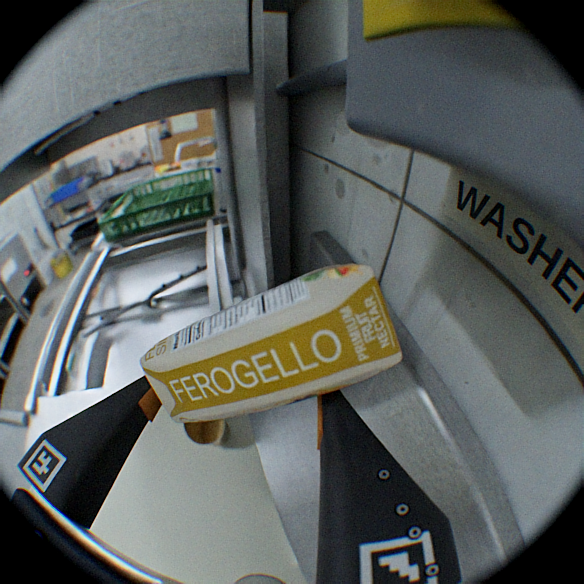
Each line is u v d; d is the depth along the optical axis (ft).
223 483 0.769
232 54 0.340
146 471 0.744
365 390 0.572
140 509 0.574
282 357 0.219
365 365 0.211
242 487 0.762
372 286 0.211
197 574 0.362
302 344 0.214
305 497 0.735
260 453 0.900
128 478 0.686
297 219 1.096
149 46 0.249
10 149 0.198
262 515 0.661
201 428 0.953
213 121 3.090
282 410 1.072
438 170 0.296
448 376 0.361
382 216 0.484
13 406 2.329
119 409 0.219
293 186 1.036
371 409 0.551
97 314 1.889
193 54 0.310
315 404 1.095
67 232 10.009
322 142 0.649
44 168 1.224
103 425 0.184
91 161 10.113
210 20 0.251
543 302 0.166
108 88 0.280
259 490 0.756
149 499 0.631
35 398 0.805
